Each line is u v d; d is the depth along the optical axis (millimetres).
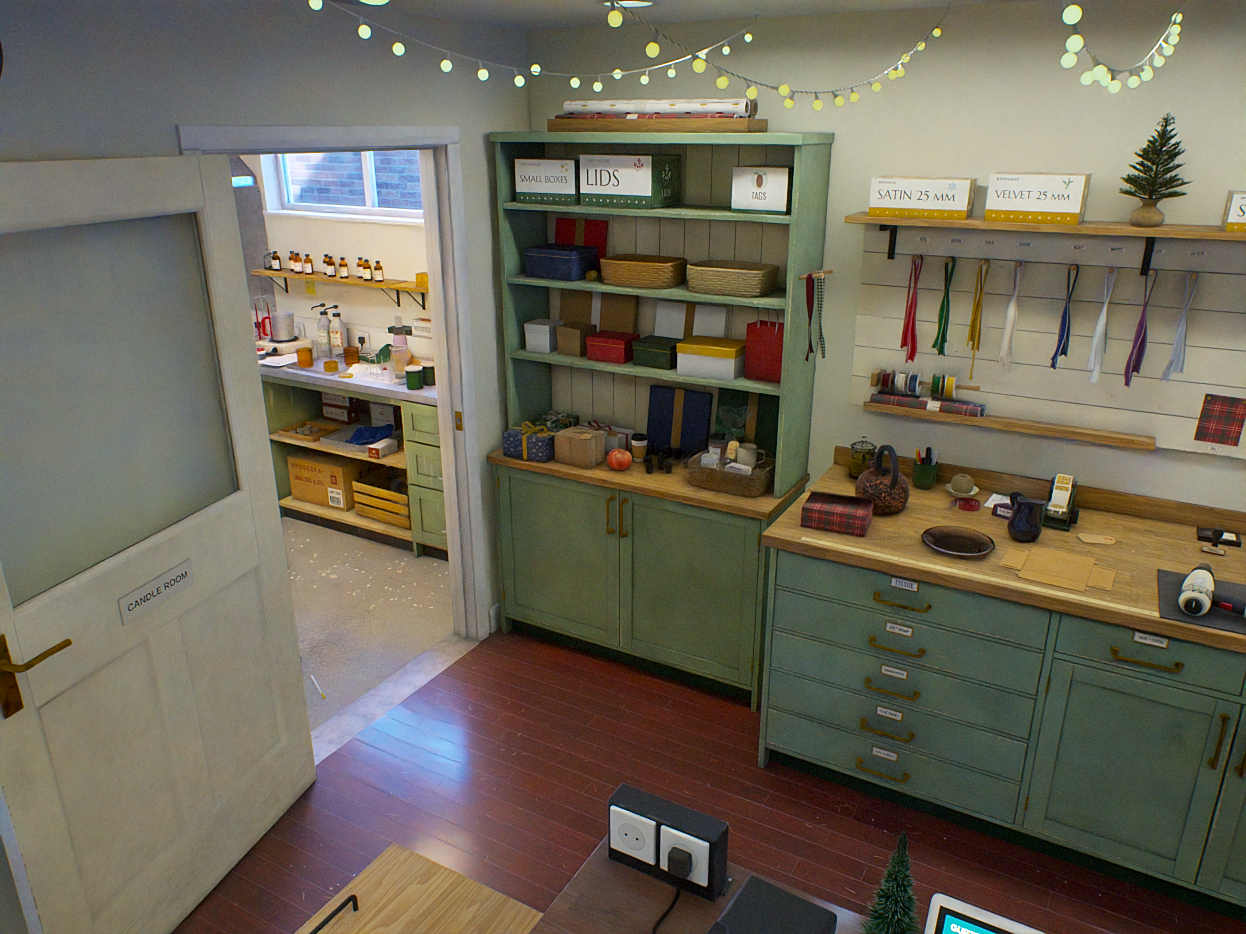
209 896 2691
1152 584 2580
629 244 3641
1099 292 2882
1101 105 2751
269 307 5660
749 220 3068
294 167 9483
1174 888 2680
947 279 3060
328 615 4219
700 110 3126
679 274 3412
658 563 3541
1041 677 2631
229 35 2497
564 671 3786
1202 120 2645
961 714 2786
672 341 3498
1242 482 2868
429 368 4500
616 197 3322
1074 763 2667
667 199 3351
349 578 4562
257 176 5376
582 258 3553
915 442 3332
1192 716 2468
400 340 4914
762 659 3477
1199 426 2859
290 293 5537
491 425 3828
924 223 2902
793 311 3108
